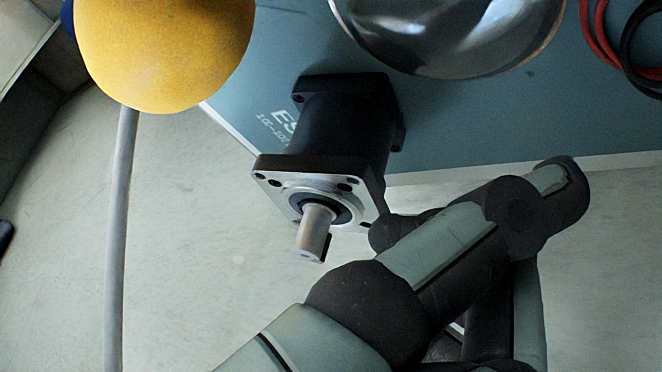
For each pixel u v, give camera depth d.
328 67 0.223
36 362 0.759
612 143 0.208
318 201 0.205
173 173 0.816
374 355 0.060
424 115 0.236
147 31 0.132
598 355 0.289
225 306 0.540
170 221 0.727
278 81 0.243
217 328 0.527
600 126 0.201
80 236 0.934
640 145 0.202
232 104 0.275
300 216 0.228
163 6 0.129
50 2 1.440
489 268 0.074
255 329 0.493
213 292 0.567
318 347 0.059
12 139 1.825
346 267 0.072
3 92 1.339
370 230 0.134
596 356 0.289
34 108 1.920
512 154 0.243
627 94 0.177
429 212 0.130
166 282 0.639
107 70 0.149
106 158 1.104
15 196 1.625
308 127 0.211
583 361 0.293
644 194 0.330
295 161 0.198
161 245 0.703
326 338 0.061
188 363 0.521
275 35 0.211
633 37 0.151
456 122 0.233
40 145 1.828
